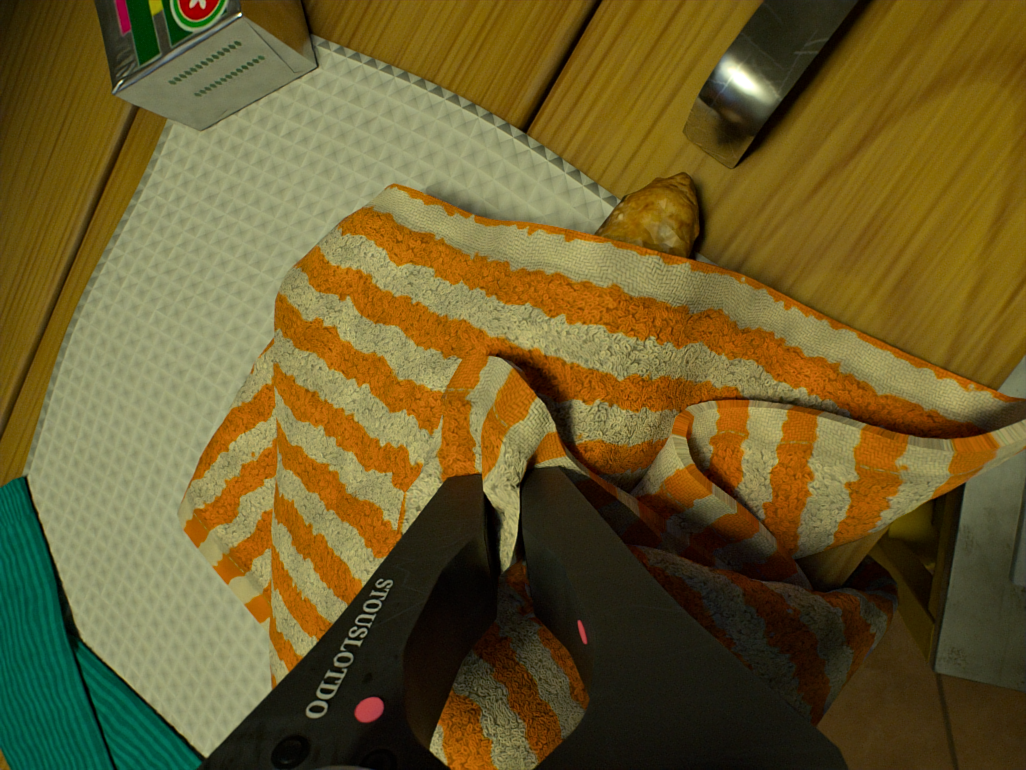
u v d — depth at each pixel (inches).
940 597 20.31
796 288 7.32
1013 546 19.22
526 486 5.81
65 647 11.04
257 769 3.69
